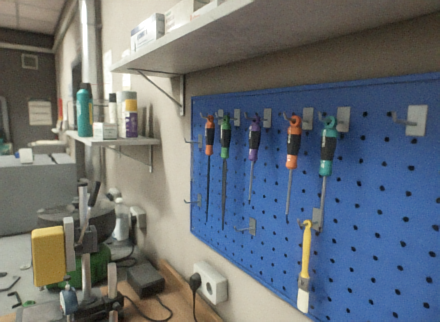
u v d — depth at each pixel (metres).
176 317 0.959
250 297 0.771
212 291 0.882
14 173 1.632
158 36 0.819
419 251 0.413
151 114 1.298
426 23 0.405
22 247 1.521
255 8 0.391
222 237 0.839
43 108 4.775
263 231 0.689
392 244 0.443
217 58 0.726
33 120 4.718
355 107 0.481
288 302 0.629
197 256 1.008
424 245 0.407
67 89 3.679
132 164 1.574
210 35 0.525
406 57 0.428
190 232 1.000
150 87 1.290
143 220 1.426
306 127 0.565
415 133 0.407
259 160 0.687
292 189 0.606
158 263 1.328
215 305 0.925
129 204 1.664
